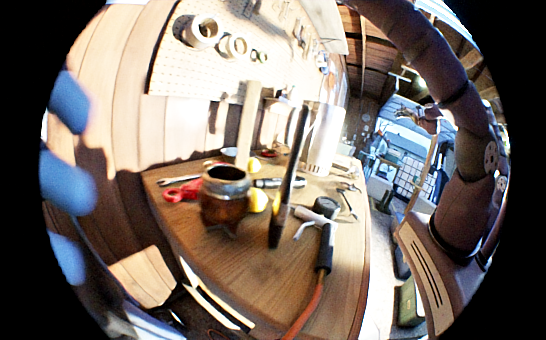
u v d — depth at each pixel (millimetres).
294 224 296
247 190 205
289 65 761
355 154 4740
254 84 267
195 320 452
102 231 199
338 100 2575
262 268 183
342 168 827
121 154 256
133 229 323
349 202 436
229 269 168
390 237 1518
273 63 639
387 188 2550
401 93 2921
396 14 58
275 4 426
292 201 385
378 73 2193
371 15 94
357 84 3385
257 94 275
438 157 2911
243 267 177
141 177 334
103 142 192
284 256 212
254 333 314
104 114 172
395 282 806
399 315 420
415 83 2174
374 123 4153
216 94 459
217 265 169
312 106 530
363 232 294
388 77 2589
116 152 239
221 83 455
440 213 128
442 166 2805
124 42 120
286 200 189
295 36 640
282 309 123
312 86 1168
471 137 57
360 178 732
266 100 712
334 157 1018
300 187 441
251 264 186
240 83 529
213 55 371
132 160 294
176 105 370
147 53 205
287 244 239
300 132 167
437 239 114
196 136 483
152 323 134
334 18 645
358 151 4662
